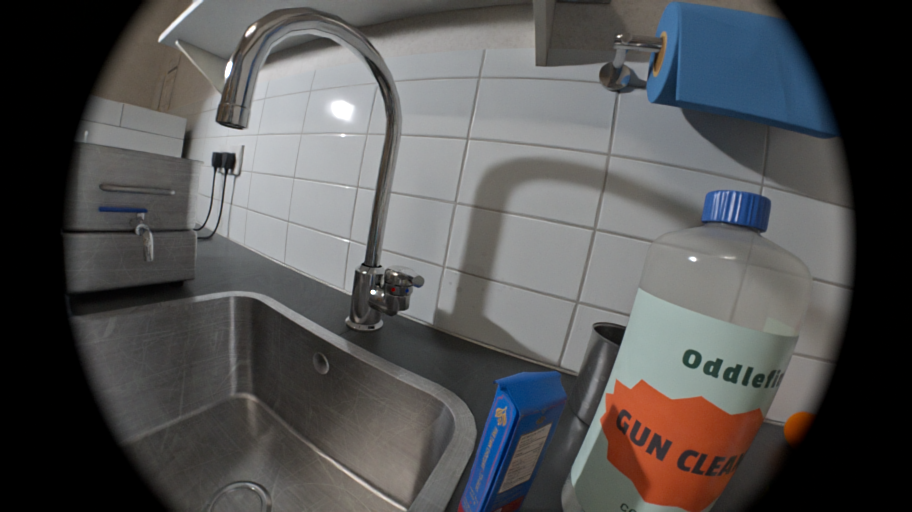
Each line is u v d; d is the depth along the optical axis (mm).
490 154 372
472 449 189
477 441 200
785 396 228
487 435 118
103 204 214
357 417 285
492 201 373
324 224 500
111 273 231
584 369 255
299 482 256
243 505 206
